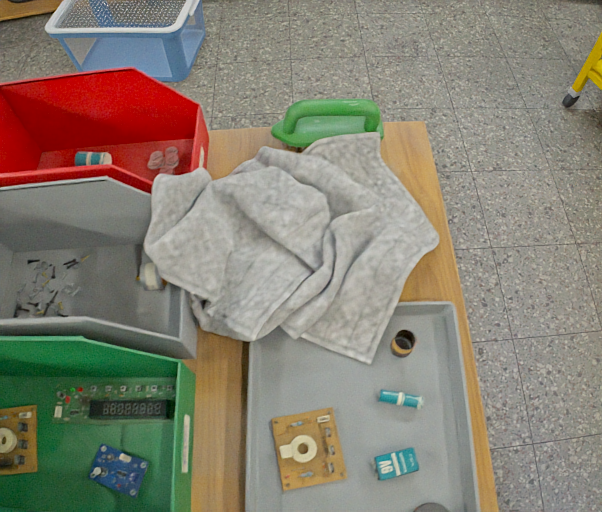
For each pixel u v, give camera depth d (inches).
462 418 20.23
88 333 18.39
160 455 20.11
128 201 21.44
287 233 23.05
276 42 75.31
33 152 27.10
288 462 19.83
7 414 20.68
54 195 20.53
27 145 26.40
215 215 21.96
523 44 75.29
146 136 27.73
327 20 77.88
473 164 63.40
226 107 68.71
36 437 20.25
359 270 21.81
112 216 22.45
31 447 20.01
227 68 72.63
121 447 20.25
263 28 77.12
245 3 80.67
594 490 44.36
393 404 21.04
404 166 27.14
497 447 46.94
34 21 81.37
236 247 23.42
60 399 21.05
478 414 20.83
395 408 20.96
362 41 75.18
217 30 77.21
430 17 78.30
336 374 21.72
